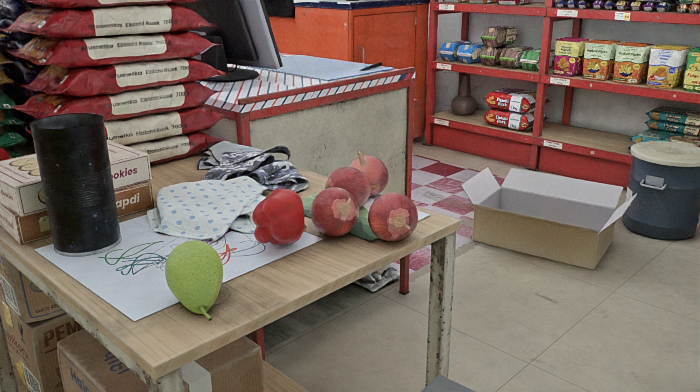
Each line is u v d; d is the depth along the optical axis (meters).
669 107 3.287
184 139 1.407
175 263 0.786
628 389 1.744
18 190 0.956
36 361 1.401
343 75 1.900
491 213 2.593
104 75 1.239
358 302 2.203
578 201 2.676
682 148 2.709
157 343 0.729
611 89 3.139
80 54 1.196
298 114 1.690
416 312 2.137
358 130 1.877
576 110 3.706
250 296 0.831
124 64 1.277
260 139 1.617
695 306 2.160
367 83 1.844
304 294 0.835
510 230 2.568
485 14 3.971
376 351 1.924
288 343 1.968
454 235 1.077
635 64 3.062
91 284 0.862
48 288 0.920
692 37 3.171
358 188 1.064
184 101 1.381
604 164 3.300
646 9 2.953
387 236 0.963
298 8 3.721
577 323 2.064
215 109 1.620
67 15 1.161
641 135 3.144
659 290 2.267
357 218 0.997
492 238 2.625
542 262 2.485
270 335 2.011
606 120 3.594
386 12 3.637
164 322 0.772
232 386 1.265
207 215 1.047
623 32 3.403
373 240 0.990
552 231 2.465
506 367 1.843
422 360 1.879
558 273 2.396
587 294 2.243
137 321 0.774
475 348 1.935
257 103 1.572
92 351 1.287
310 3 3.629
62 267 0.911
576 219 2.703
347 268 0.905
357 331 2.029
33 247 0.980
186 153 1.416
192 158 1.424
